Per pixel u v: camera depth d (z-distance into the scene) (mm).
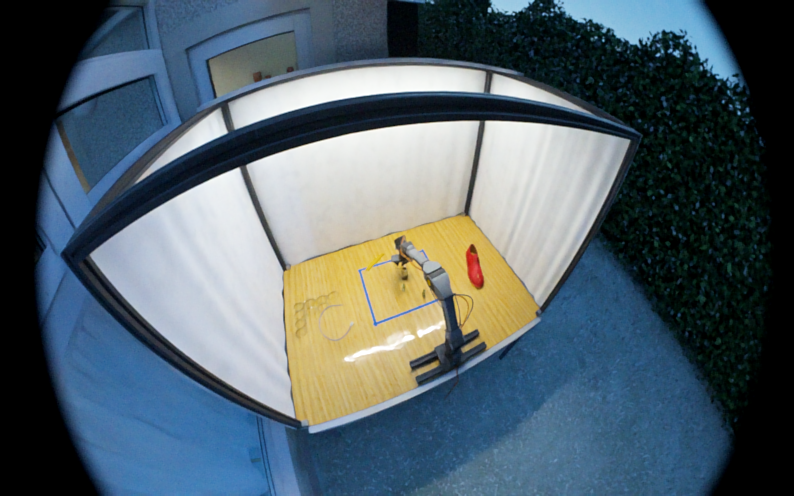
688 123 988
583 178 793
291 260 1419
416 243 1600
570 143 805
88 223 88
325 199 1269
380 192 1401
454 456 1261
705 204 998
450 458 1253
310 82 836
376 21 826
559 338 1816
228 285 639
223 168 162
